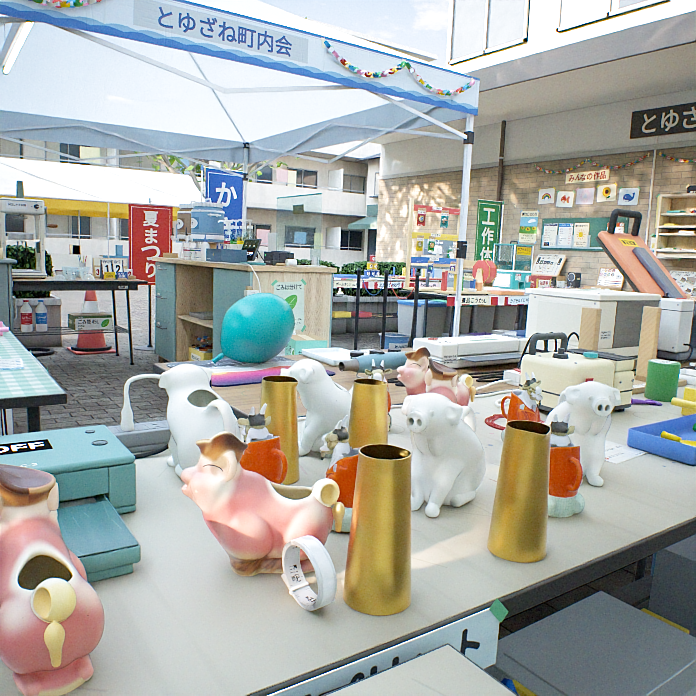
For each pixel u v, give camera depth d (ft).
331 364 5.406
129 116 16.942
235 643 1.537
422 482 2.417
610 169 24.016
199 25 8.446
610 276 24.027
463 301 16.606
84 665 1.370
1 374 4.476
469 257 30.537
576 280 24.816
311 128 16.322
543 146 26.571
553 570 1.974
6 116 15.707
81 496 2.142
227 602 1.718
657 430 3.525
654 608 4.488
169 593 1.747
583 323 4.559
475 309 20.098
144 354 18.866
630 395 4.163
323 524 1.874
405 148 34.072
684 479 2.874
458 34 36.448
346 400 2.935
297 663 1.472
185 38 8.370
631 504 2.548
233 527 1.802
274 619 1.648
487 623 1.762
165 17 8.179
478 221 27.037
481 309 20.220
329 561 1.651
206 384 2.707
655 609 4.482
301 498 2.009
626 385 4.116
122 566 1.824
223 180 20.566
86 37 7.745
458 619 1.699
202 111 17.438
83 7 7.609
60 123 16.446
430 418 2.273
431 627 1.649
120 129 17.327
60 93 15.413
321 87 9.748
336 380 4.809
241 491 1.830
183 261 14.758
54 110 16.075
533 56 20.630
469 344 5.537
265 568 1.888
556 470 2.360
